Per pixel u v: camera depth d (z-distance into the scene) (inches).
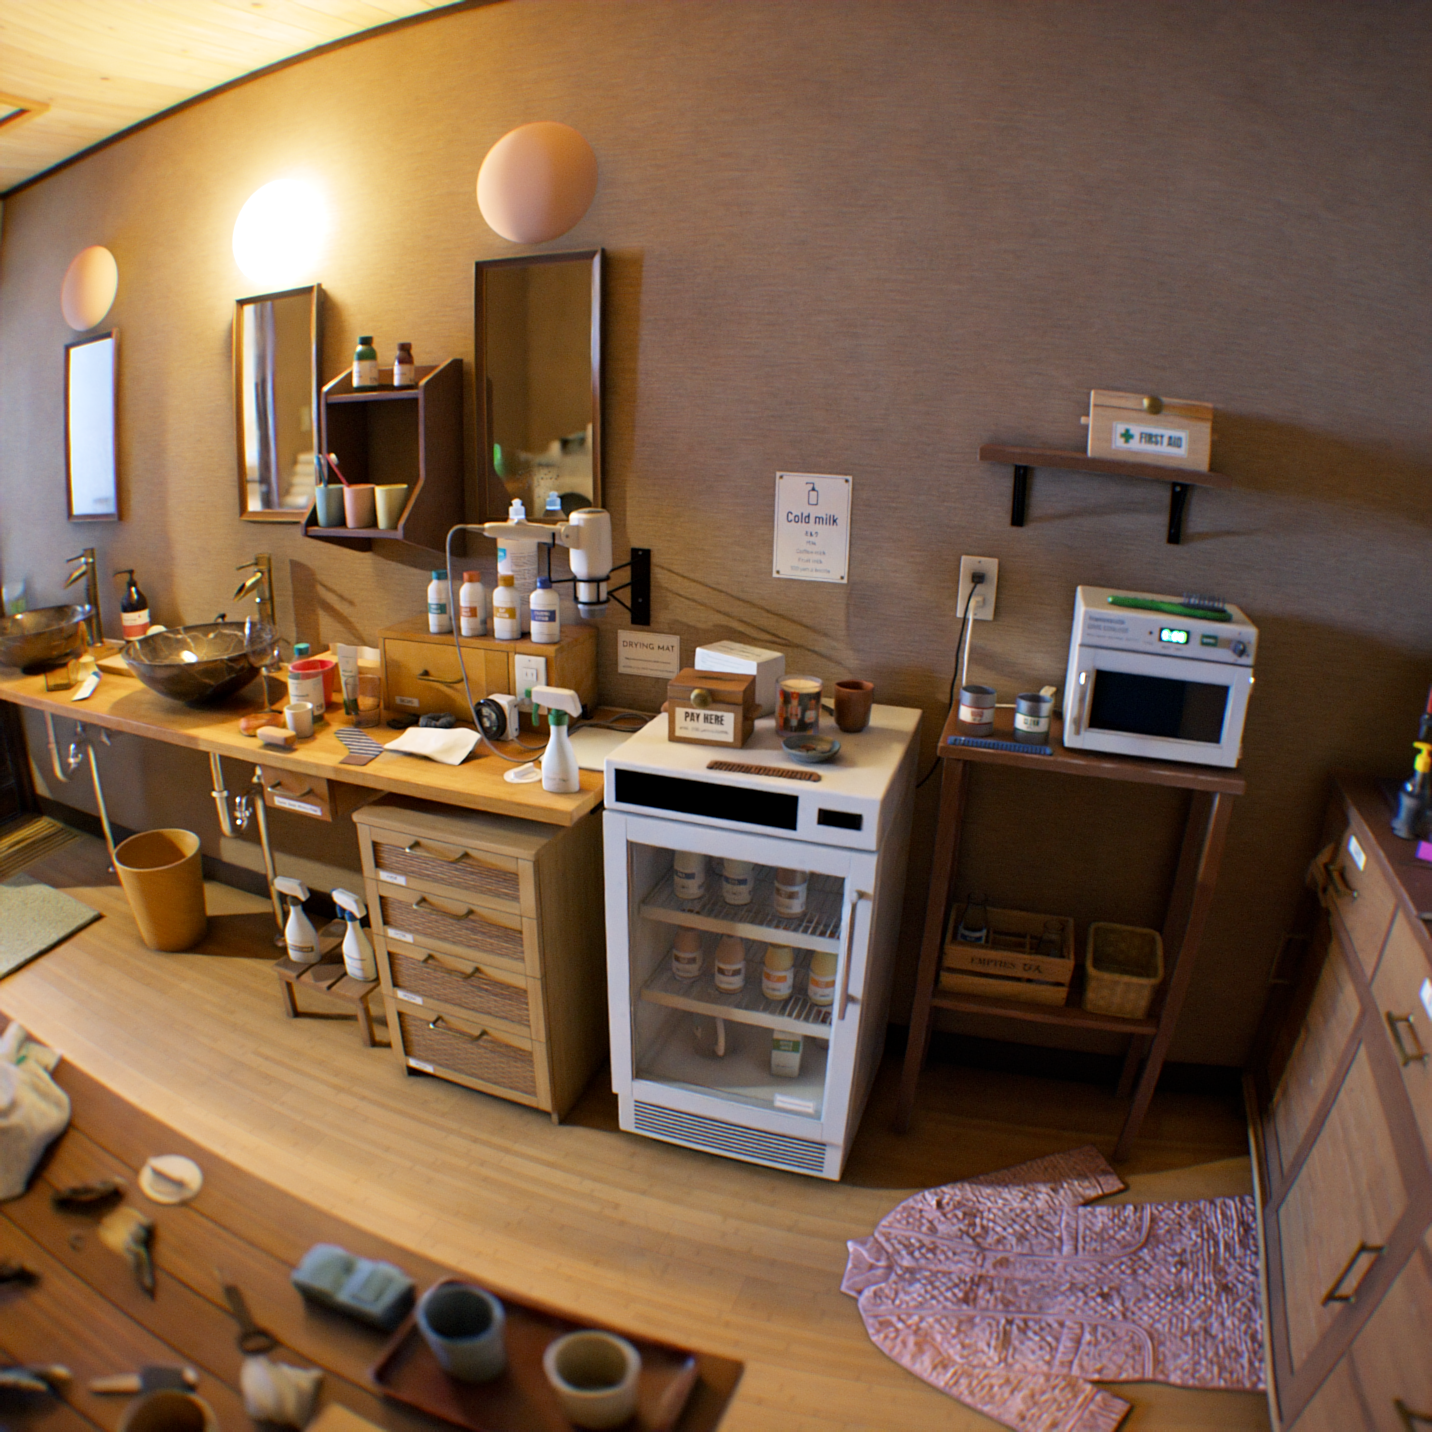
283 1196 31.21
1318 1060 56.77
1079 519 67.43
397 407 83.39
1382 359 55.22
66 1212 27.01
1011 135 60.27
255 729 75.73
